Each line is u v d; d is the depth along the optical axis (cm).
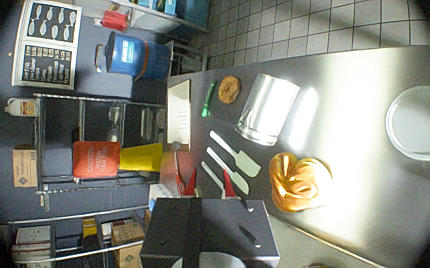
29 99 164.5
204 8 228.9
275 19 160.6
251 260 16.3
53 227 193.1
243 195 62.0
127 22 186.6
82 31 204.4
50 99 197.2
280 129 47.5
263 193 55.9
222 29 216.1
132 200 265.1
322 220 42.5
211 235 18.0
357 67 37.6
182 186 93.2
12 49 168.5
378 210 34.0
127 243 199.2
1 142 174.4
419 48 28.9
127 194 260.2
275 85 42.4
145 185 272.9
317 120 44.3
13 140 181.3
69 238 224.1
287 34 151.7
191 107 88.3
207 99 76.0
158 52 216.5
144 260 16.1
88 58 212.6
